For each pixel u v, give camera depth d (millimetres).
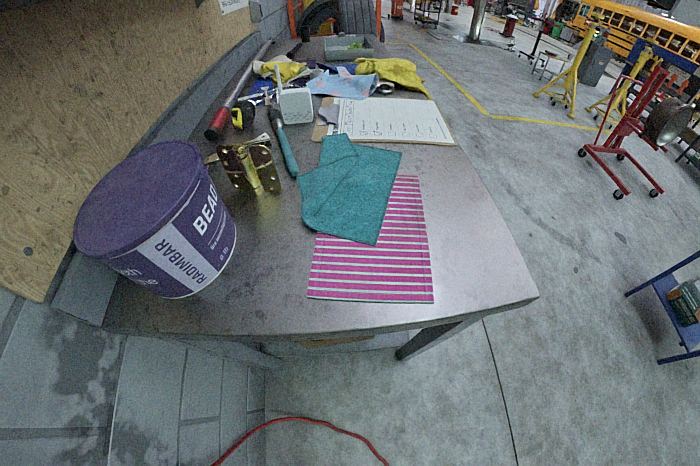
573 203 1594
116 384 275
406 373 988
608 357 904
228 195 409
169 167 249
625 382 802
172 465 322
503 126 2251
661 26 4589
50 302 197
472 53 4157
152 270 226
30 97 153
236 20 798
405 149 477
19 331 146
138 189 229
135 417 287
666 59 2231
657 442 571
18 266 150
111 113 296
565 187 1705
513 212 1536
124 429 255
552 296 1159
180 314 279
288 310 289
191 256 257
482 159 1883
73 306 215
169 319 274
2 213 134
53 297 202
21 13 112
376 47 995
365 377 984
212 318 279
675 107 1034
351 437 828
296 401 918
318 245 341
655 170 1994
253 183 381
